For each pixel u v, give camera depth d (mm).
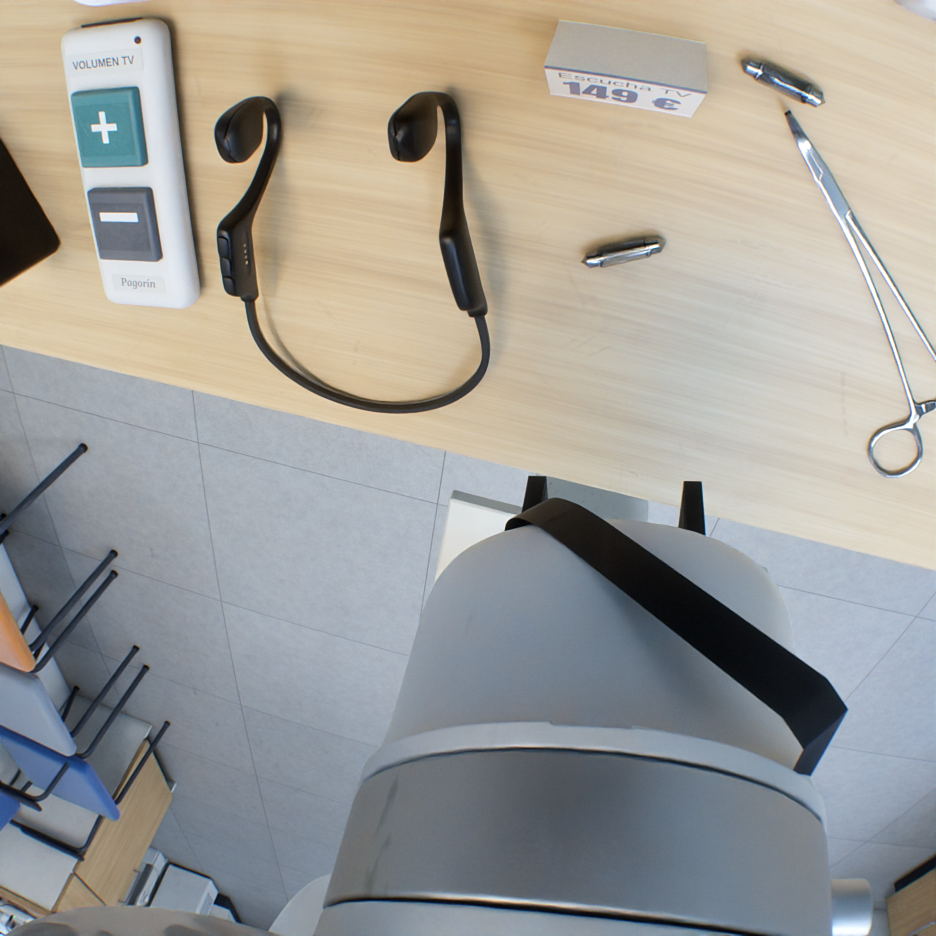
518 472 1494
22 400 1684
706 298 274
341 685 2146
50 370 1596
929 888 2133
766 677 90
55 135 280
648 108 233
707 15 209
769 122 227
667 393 304
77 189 296
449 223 241
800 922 70
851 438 297
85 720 2044
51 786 1926
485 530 462
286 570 1852
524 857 72
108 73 241
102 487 1819
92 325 345
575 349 301
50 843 2147
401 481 1575
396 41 236
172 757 2871
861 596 1511
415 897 73
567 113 241
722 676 103
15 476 1889
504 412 328
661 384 302
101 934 71
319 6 231
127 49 233
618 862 70
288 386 344
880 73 205
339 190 277
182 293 301
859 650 1618
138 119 248
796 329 273
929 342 259
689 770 79
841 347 272
